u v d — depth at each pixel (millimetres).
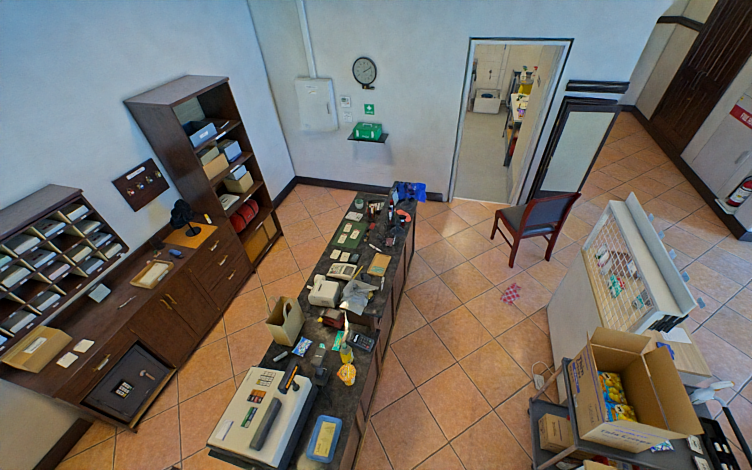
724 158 4062
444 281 3366
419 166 4157
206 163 2725
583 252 2407
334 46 3404
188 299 2640
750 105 3808
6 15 1672
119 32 2205
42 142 1895
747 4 4086
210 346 2889
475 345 2807
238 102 3435
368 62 3411
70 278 2028
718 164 4141
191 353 2843
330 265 2449
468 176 4923
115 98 2245
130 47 2289
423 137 3858
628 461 1461
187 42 2727
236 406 1564
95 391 2054
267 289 3367
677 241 3696
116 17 2172
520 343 2806
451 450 2221
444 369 2657
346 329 2023
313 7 3199
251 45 3493
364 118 3893
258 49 3613
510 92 6564
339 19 3211
